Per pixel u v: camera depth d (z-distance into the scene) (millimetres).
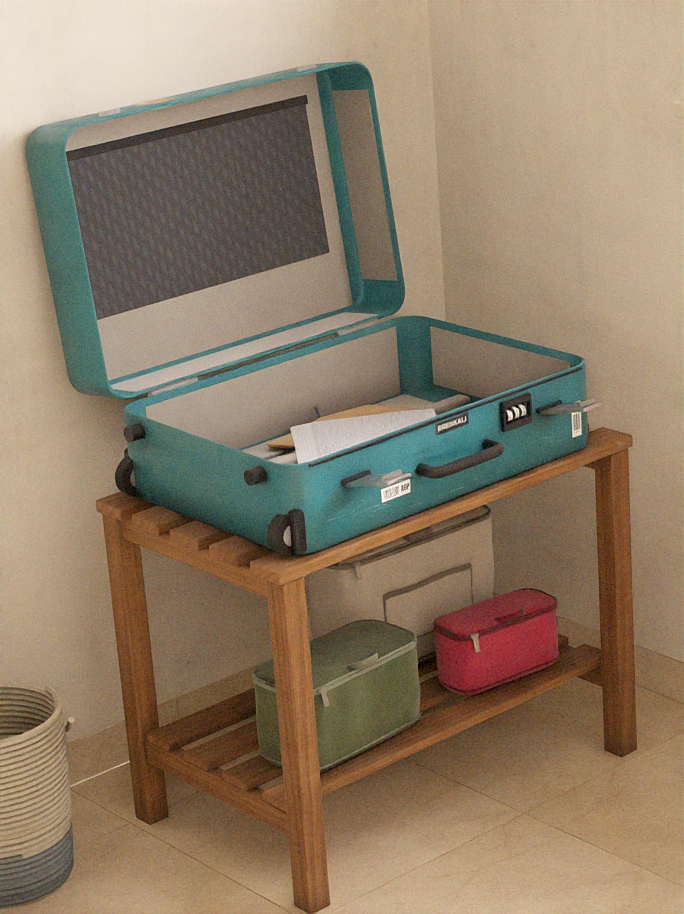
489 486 3199
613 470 3344
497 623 3374
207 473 3098
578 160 3505
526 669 3425
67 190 3168
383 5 3603
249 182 3464
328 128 3554
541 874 3201
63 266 3228
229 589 3658
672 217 3392
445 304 3825
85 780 3551
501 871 3216
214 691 3682
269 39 3474
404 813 3387
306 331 3497
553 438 3259
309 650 3033
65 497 3414
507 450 3204
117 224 3323
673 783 3415
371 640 3272
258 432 3405
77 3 3243
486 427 3168
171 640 3604
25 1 3188
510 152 3611
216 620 3655
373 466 3047
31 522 3384
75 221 3174
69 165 3265
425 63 3685
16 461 3344
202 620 3636
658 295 3456
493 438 3181
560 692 3720
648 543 3617
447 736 3300
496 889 3173
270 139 3481
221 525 3107
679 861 3208
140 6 3312
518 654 3404
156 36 3341
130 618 3295
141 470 3219
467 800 3410
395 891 3186
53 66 3240
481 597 3536
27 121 3232
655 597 3638
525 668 3424
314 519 3000
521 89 3555
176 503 3175
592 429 3642
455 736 3603
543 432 3243
